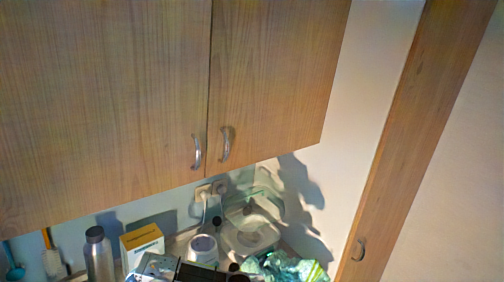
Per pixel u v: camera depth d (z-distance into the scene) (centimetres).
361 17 87.1
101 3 49.4
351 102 94.9
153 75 59.7
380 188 101.3
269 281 102.2
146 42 56.3
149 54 57.6
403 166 106.9
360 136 94.5
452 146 122.3
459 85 109.5
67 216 60.3
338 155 102.9
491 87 108.6
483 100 111.2
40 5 44.6
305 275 105.5
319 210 115.1
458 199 124.0
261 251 121.6
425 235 138.0
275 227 133.6
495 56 106.1
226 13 64.3
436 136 117.0
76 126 54.6
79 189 59.6
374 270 141.2
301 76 87.7
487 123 111.4
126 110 59.2
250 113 80.8
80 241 102.1
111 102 56.7
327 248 115.3
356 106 93.7
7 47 44.2
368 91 89.5
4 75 45.3
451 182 125.0
